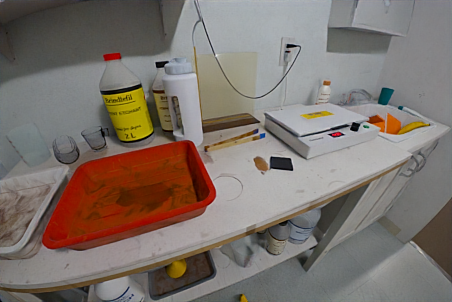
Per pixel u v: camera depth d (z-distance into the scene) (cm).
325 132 45.3
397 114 79.2
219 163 42.4
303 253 97.8
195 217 29.1
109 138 57.1
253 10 54.1
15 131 46.8
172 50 52.8
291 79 73.8
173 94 39.2
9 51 35.4
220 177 37.9
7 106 42.4
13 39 35.0
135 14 44.4
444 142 68.3
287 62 66.8
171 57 53.8
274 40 62.1
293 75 73.1
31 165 44.2
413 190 86.3
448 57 58.3
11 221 26.6
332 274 85.8
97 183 36.4
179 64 36.8
